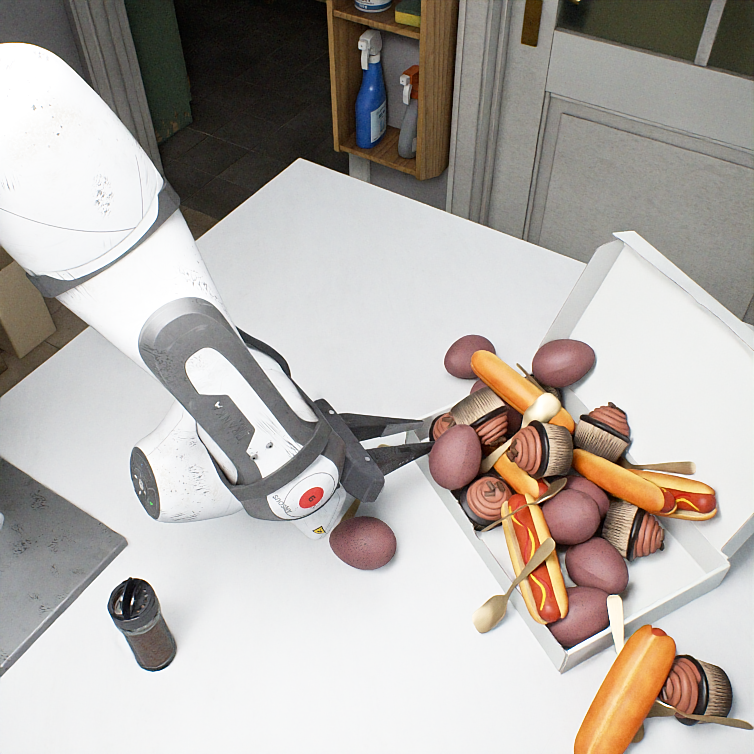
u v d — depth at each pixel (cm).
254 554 94.8
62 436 106.8
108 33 248.0
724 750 79.9
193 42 371.1
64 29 248.4
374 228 135.5
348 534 90.4
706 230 187.0
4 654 85.5
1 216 47.9
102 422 108.3
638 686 77.7
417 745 80.5
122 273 52.6
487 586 91.8
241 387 59.2
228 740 80.9
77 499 100.2
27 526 95.9
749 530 84.5
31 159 45.6
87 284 52.5
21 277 227.2
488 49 178.2
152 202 52.7
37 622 87.9
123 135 50.6
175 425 72.7
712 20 157.8
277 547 95.4
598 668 85.4
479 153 197.9
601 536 91.7
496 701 83.3
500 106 194.2
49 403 110.6
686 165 179.6
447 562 93.9
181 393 57.1
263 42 370.4
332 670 85.6
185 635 88.3
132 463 75.2
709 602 90.3
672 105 172.1
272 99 336.6
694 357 90.5
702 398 89.9
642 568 93.0
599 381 101.4
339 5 178.0
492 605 88.4
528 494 90.8
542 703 83.1
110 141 49.0
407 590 91.6
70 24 249.2
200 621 89.4
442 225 135.8
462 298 123.8
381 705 83.1
